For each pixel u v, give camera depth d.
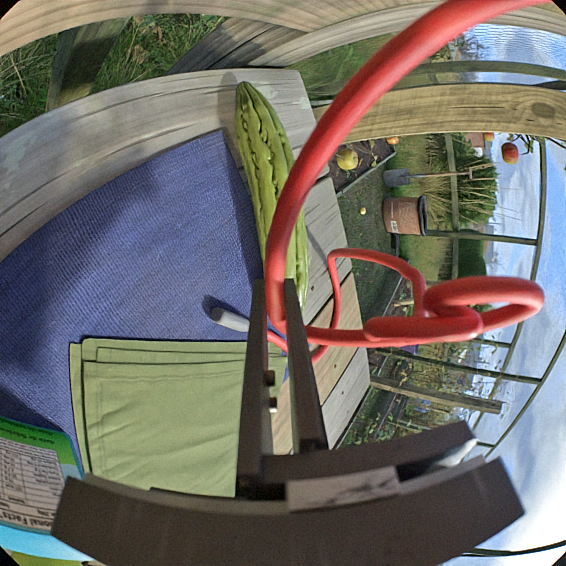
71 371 0.100
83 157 0.097
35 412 0.081
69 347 0.100
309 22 0.109
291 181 0.067
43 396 0.086
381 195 2.544
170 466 0.144
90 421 0.104
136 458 0.125
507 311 0.067
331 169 1.514
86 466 0.099
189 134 0.143
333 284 0.292
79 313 0.105
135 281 0.129
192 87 0.135
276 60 0.179
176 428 0.149
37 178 0.079
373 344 0.099
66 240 0.096
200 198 0.154
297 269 0.183
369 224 2.319
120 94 0.102
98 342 0.112
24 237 0.080
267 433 0.068
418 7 0.082
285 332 0.113
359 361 0.393
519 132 0.218
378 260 0.161
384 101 0.320
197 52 0.184
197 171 0.149
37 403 0.083
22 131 0.065
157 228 0.135
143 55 0.629
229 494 0.191
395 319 0.074
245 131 0.151
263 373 0.071
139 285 0.131
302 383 0.060
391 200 2.497
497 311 0.070
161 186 0.133
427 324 0.067
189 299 0.157
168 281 0.145
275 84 0.191
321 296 0.281
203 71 0.138
